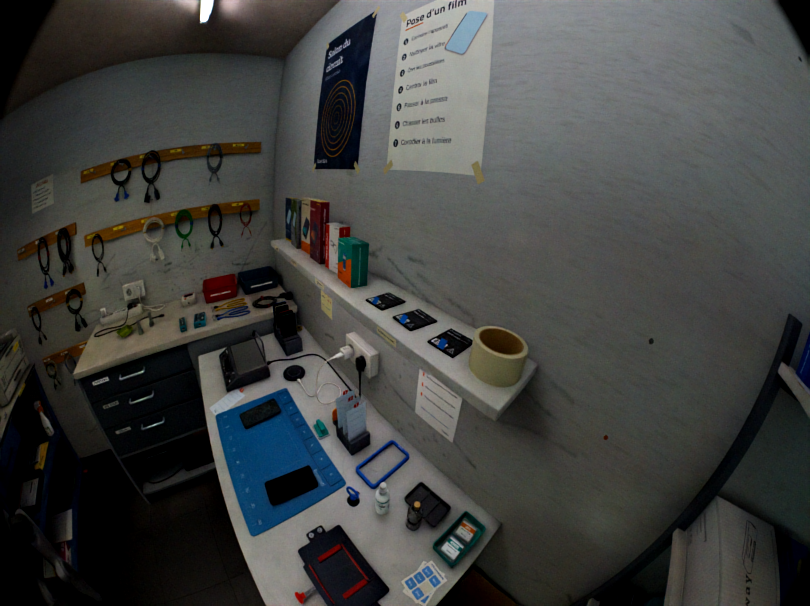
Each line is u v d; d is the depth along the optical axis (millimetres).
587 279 368
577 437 414
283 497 554
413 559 488
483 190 476
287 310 1124
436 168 542
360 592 394
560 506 451
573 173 347
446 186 536
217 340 1037
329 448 742
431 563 481
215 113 990
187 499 962
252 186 1333
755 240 135
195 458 1106
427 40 468
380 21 555
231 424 713
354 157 751
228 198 1245
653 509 288
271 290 1434
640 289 304
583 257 366
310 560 433
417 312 574
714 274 204
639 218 285
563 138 343
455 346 472
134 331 806
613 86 254
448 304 596
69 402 542
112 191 660
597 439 383
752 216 132
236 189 1264
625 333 331
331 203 903
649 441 305
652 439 301
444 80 469
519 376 397
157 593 411
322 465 681
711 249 202
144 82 574
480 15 363
